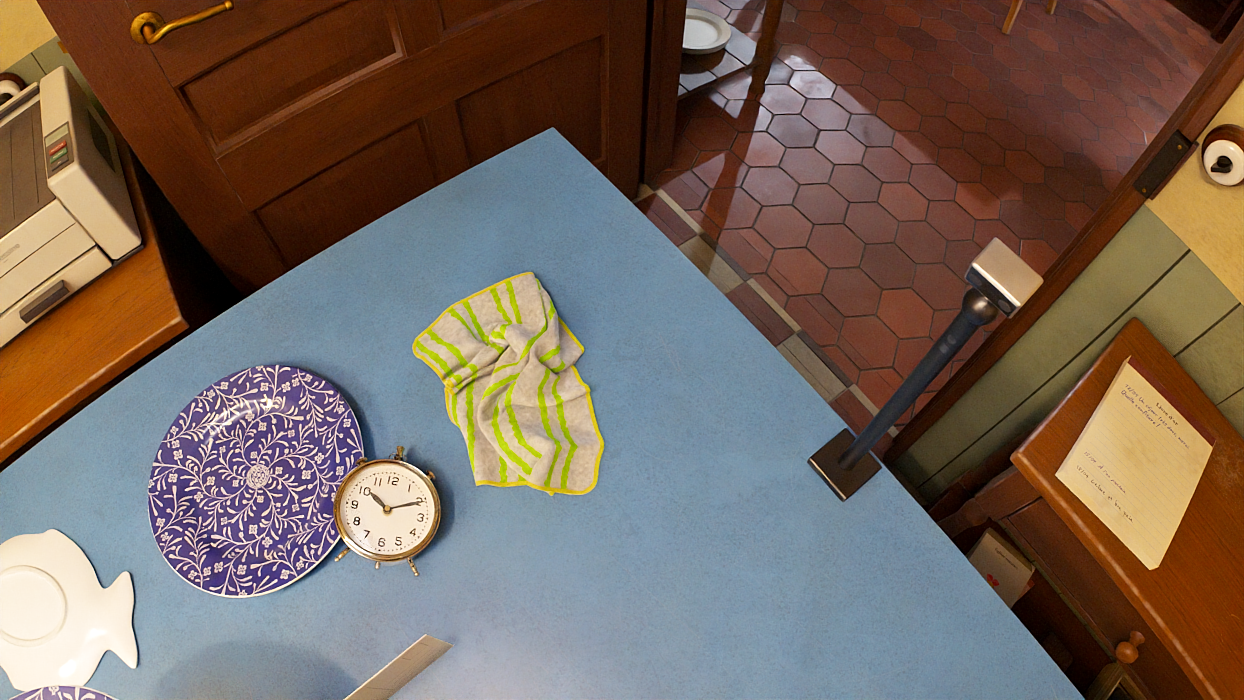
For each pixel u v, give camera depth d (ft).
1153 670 2.226
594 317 2.577
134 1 2.263
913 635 2.059
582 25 4.183
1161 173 2.116
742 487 2.287
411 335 2.528
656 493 2.272
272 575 2.029
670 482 2.290
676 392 2.442
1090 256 2.660
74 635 1.887
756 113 6.907
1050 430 2.355
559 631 2.060
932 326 5.741
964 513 2.947
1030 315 3.162
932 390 5.455
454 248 2.716
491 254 2.704
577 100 4.776
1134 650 2.171
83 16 2.136
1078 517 2.199
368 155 3.944
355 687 1.951
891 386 5.459
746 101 6.992
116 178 2.883
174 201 3.182
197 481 2.212
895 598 2.116
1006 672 1.994
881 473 2.316
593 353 2.507
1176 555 2.122
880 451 5.196
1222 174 1.852
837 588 2.133
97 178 2.528
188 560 2.034
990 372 3.704
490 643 2.035
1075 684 3.689
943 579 2.144
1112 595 2.281
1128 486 2.197
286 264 4.120
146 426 2.326
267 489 2.210
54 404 2.523
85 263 2.680
